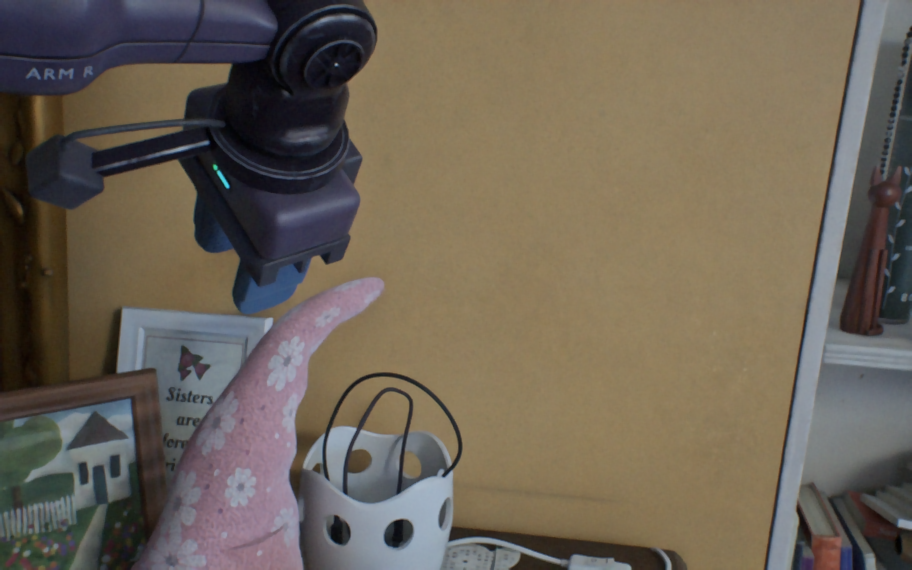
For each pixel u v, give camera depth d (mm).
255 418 691
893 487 1163
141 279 955
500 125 868
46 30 330
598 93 849
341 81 418
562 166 872
